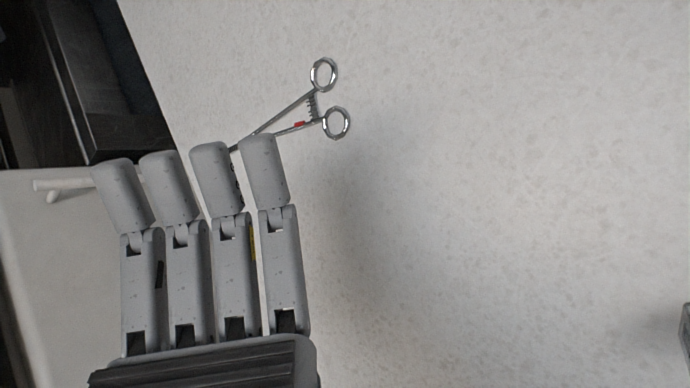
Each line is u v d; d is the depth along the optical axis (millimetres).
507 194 212
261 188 145
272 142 141
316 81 285
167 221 150
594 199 187
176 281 148
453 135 226
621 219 182
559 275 201
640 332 183
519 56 200
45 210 399
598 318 192
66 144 554
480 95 214
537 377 214
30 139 653
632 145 176
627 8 171
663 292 175
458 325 239
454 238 234
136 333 151
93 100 526
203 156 140
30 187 399
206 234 159
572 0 183
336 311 301
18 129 654
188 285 147
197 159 140
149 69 430
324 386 320
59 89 544
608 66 177
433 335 251
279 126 314
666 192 170
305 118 296
